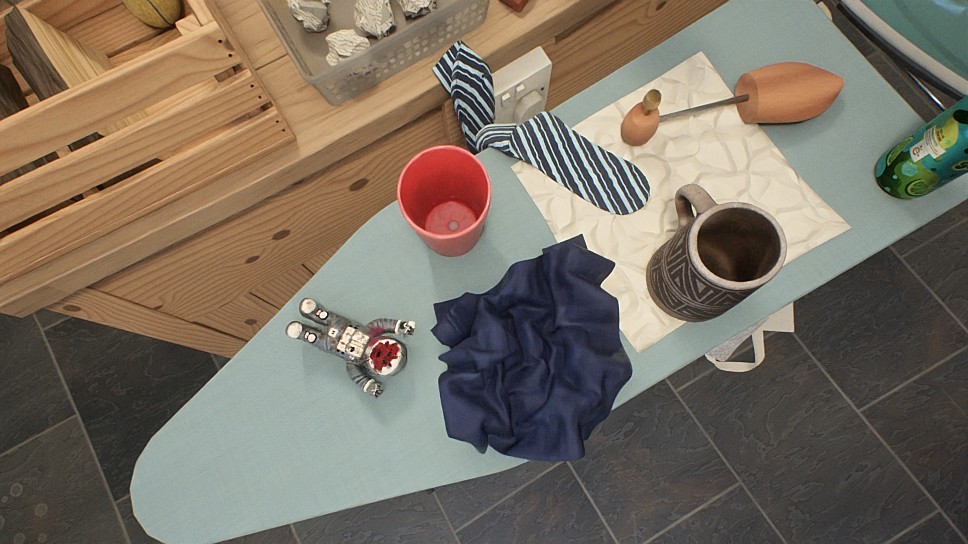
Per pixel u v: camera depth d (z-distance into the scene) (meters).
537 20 0.675
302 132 0.648
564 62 0.809
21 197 0.526
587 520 1.358
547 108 0.898
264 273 0.862
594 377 0.495
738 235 0.519
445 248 0.529
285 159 0.640
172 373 1.484
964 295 1.467
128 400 1.471
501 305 0.509
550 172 0.600
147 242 0.634
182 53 0.483
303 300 0.532
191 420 0.550
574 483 1.379
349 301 0.576
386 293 0.577
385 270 0.583
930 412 1.400
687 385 1.433
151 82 0.491
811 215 0.580
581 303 0.543
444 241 0.497
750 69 0.625
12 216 0.540
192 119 0.546
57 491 1.421
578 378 0.507
